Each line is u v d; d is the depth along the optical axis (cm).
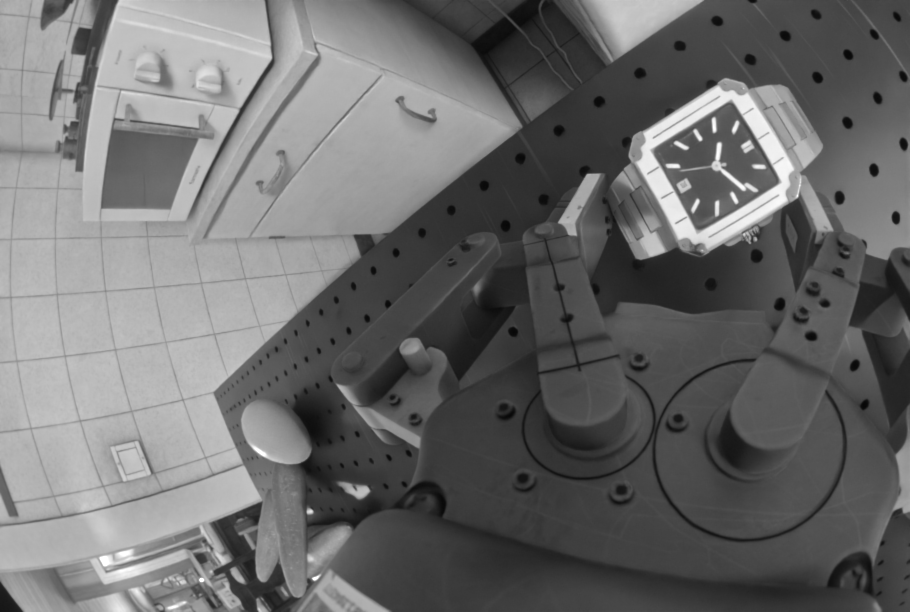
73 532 19.9
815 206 8.1
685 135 10.2
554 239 10.0
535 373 6.5
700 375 5.4
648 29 46.9
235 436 42.1
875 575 7.2
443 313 8.9
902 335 5.3
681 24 15.7
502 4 107.3
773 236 14.1
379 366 7.3
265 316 97.4
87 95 31.2
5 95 27.6
